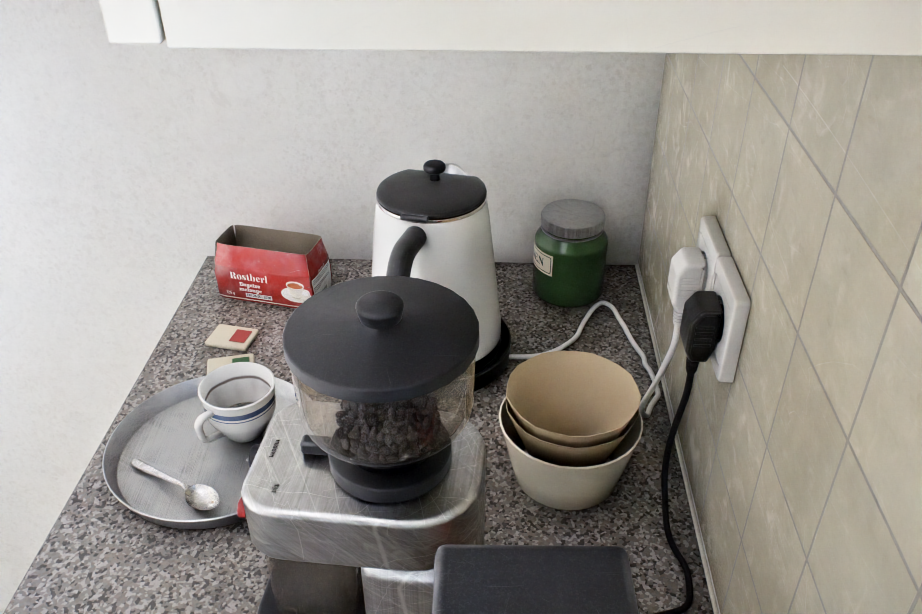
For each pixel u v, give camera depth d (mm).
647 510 821
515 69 1045
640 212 1147
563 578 353
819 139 521
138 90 1086
